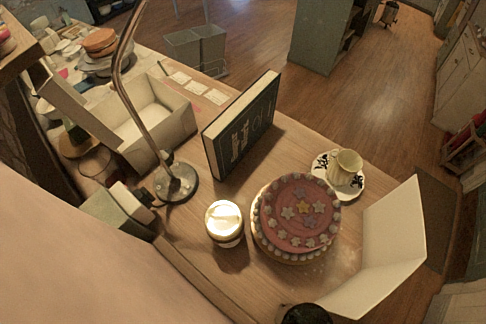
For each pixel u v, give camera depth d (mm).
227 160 508
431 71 2285
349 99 1975
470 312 646
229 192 546
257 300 408
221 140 424
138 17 208
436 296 972
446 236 1194
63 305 85
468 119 1452
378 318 999
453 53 1759
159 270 315
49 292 84
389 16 2726
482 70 1120
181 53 1746
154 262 334
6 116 634
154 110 718
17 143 591
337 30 1728
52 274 99
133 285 187
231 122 419
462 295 781
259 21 2958
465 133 1298
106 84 830
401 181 1475
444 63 1963
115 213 370
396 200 364
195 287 413
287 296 409
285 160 590
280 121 669
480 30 1275
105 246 214
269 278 431
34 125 667
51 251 117
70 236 160
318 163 565
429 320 886
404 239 310
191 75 820
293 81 2139
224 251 467
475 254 904
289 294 411
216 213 388
